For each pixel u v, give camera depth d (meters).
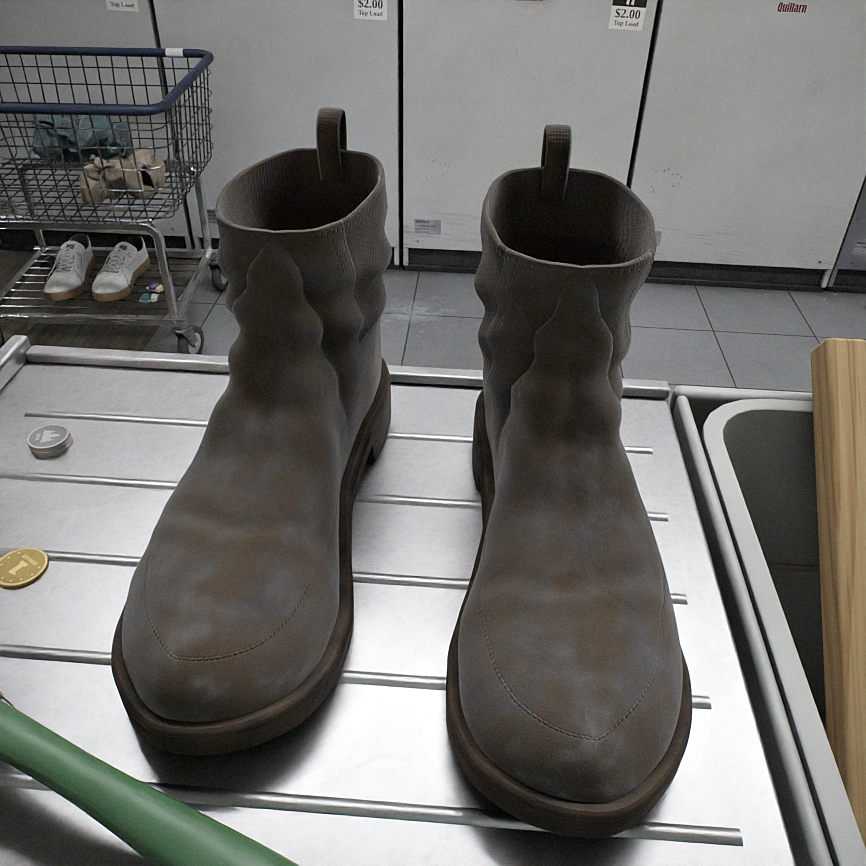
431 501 0.454
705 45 2.154
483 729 0.306
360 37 2.202
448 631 0.384
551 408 0.359
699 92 2.228
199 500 0.366
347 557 0.396
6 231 2.658
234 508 0.362
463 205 2.475
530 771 0.293
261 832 0.306
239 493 0.367
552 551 0.347
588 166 2.375
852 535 0.482
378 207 0.400
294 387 0.380
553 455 0.361
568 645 0.320
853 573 0.477
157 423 0.508
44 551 0.417
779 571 0.613
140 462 0.478
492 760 0.304
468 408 0.530
